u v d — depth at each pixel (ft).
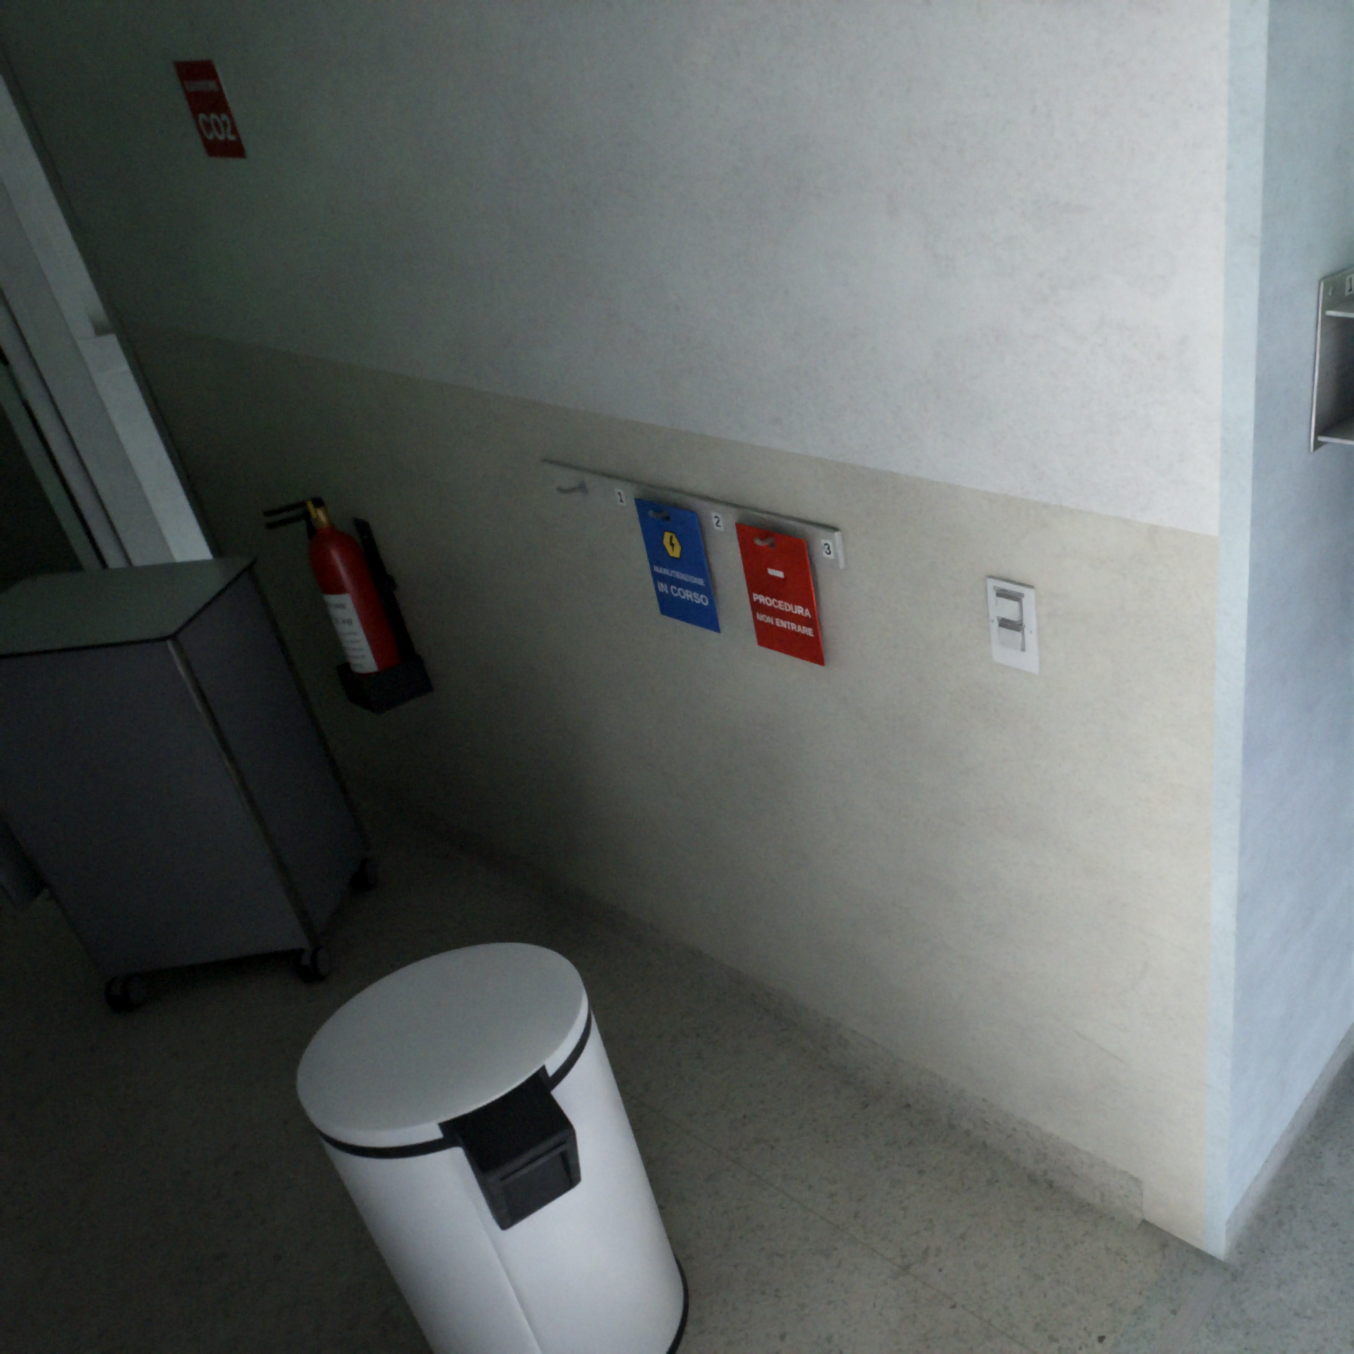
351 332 7.328
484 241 6.169
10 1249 6.796
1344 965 7.073
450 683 8.764
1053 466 4.739
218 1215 6.959
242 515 9.550
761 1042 8.061
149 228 8.233
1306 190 4.048
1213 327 4.085
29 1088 7.880
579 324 6.032
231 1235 6.837
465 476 7.327
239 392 8.583
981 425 4.853
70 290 11.627
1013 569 5.106
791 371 5.329
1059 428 4.640
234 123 6.998
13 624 7.540
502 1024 5.078
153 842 7.992
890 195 4.599
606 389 6.145
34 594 7.972
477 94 5.690
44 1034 8.322
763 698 6.588
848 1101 7.584
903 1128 7.381
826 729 6.385
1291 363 4.299
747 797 7.143
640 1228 5.756
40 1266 6.693
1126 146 3.972
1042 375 4.574
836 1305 6.347
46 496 11.423
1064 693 5.265
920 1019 7.160
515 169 5.777
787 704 6.485
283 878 8.323
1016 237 4.366
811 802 6.780
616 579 6.888
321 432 8.143
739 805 7.236
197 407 9.110
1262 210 3.819
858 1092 7.648
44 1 7.646
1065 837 5.688
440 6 5.561
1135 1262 6.522
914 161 4.468
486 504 7.335
